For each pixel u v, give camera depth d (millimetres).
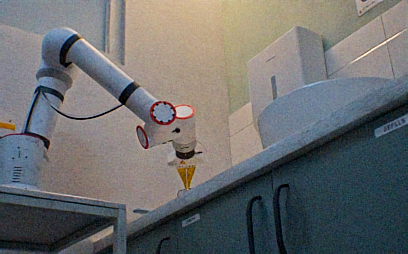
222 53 2627
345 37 1978
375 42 1845
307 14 2179
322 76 1977
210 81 2518
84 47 1703
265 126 1362
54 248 1696
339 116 1061
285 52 2021
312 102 1256
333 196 1063
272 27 2355
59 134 2017
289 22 2264
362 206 999
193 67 2494
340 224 1035
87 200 1373
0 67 1990
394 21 1794
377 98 992
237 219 1301
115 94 1696
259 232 1226
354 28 1950
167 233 1559
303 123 1261
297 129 1270
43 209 1313
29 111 1713
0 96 1949
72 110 2082
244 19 2548
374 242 962
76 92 2121
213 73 2547
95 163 2052
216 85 2529
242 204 1296
